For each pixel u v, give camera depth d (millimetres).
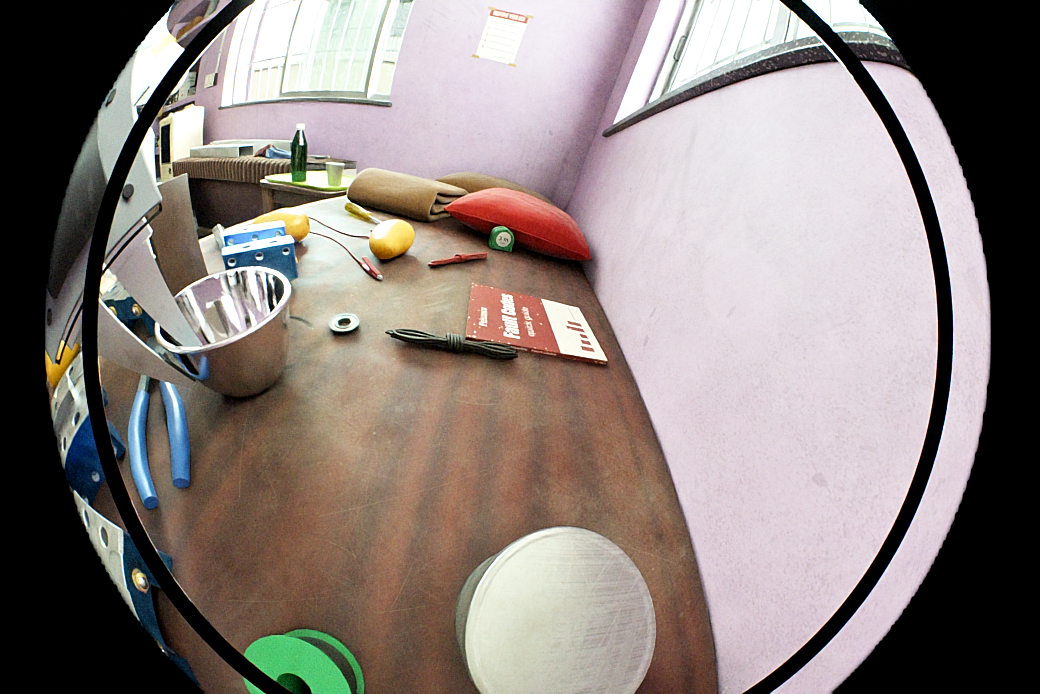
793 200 149
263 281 160
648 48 607
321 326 235
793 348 142
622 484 202
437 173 1278
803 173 135
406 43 835
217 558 59
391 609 89
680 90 324
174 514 56
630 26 736
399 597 95
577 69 919
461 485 165
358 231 465
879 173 59
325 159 1051
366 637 71
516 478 182
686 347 272
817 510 83
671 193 367
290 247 237
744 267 207
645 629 69
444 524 139
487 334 308
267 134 1038
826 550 63
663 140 417
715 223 258
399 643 75
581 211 986
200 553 53
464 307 356
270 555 81
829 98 82
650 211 430
